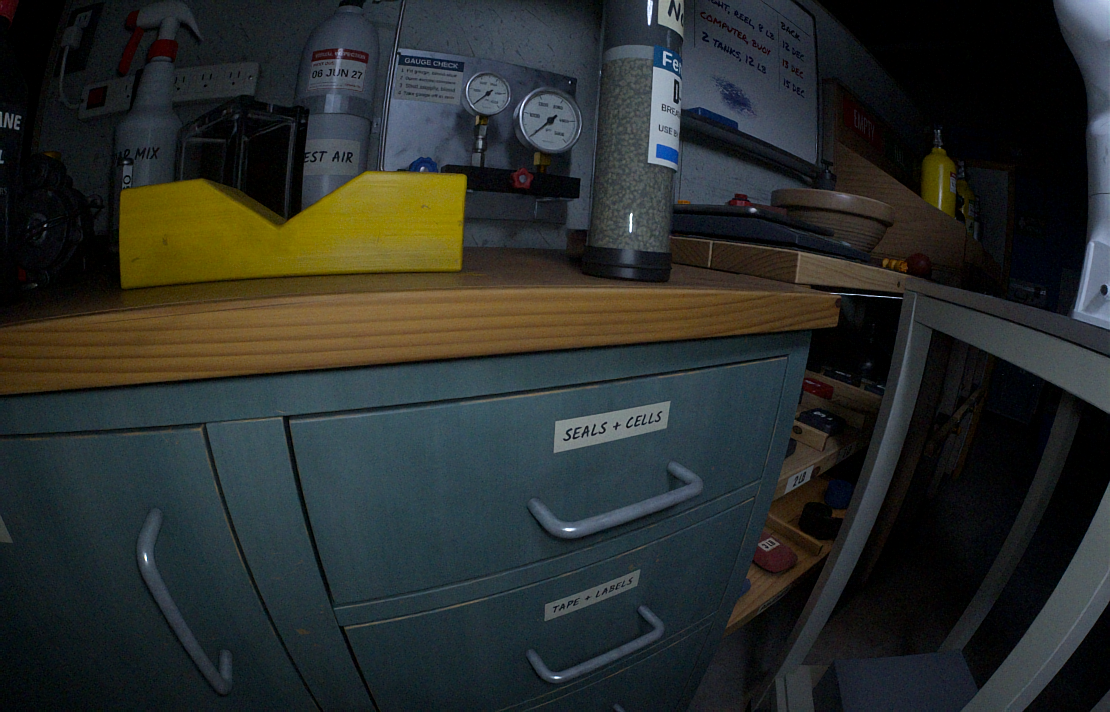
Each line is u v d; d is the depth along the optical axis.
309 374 0.192
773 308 0.317
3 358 0.076
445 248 0.262
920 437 0.931
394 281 0.215
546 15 0.633
